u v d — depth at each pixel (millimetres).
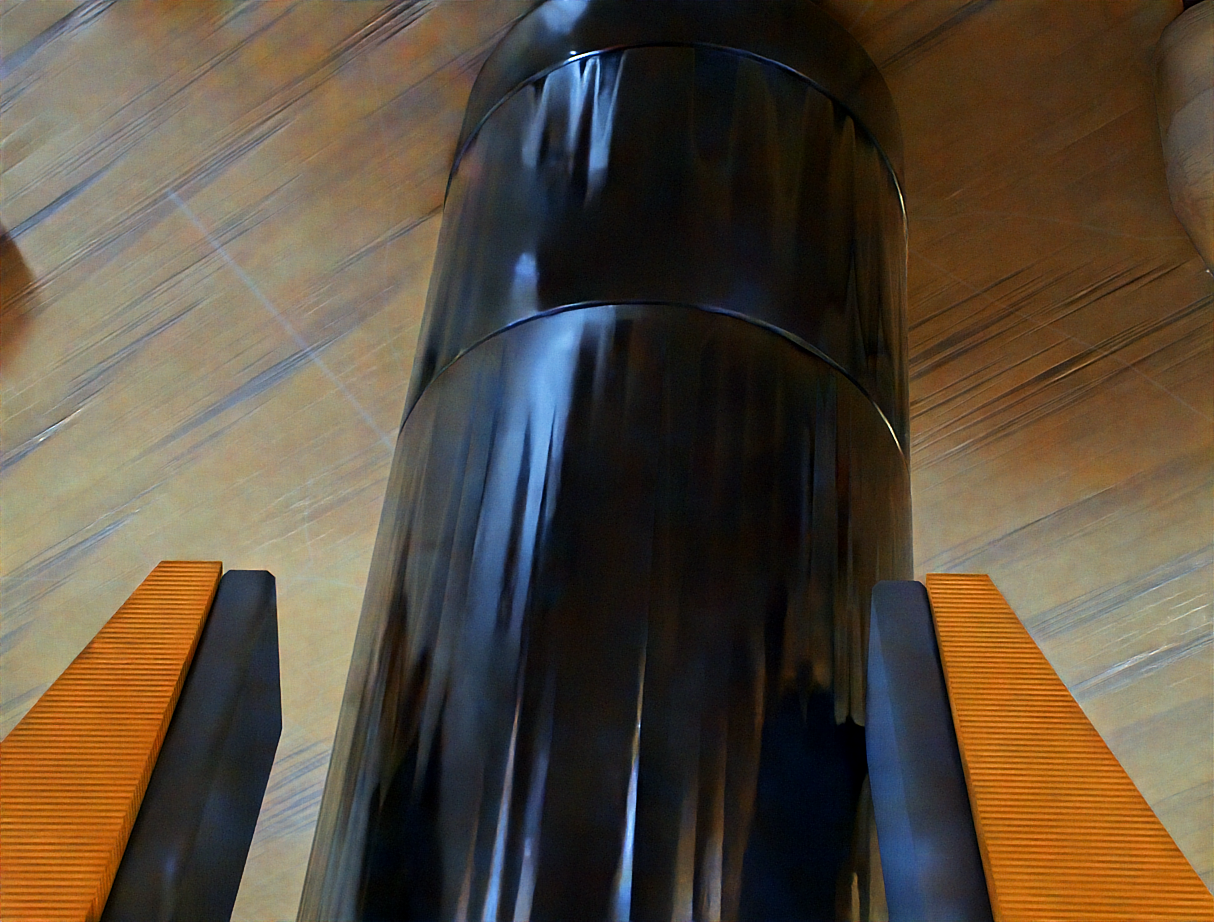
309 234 149
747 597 100
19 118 145
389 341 154
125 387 157
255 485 162
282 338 154
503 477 106
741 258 116
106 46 142
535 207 120
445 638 100
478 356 114
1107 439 155
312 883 97
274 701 98
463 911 88
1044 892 77
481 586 101
